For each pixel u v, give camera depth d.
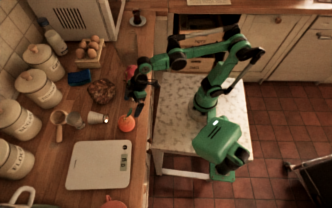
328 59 1.573
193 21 1.605
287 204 1.370
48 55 0.751
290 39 1.411
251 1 1.197
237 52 0.532
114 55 0.942
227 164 0.385
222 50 0.561
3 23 0.740
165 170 1.371
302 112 1.780
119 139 0.704
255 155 1.563
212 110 0.789
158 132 0.830
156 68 0.522
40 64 0.748
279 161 1.536
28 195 0.603
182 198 1.394
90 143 0.677
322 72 1.722
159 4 1.183
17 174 0.600
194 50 0.531
